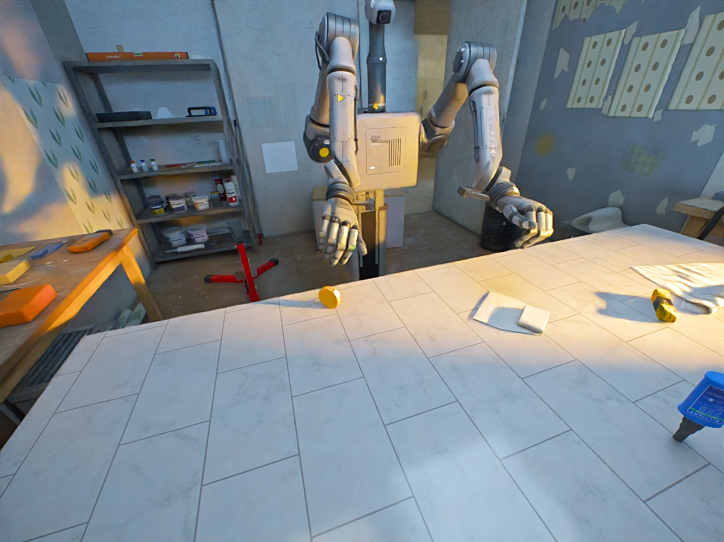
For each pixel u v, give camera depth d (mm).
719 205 1050
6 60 1309
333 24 643
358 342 529
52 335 653
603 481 319
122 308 1894
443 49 6551
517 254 806
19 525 302
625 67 1630
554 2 1926
